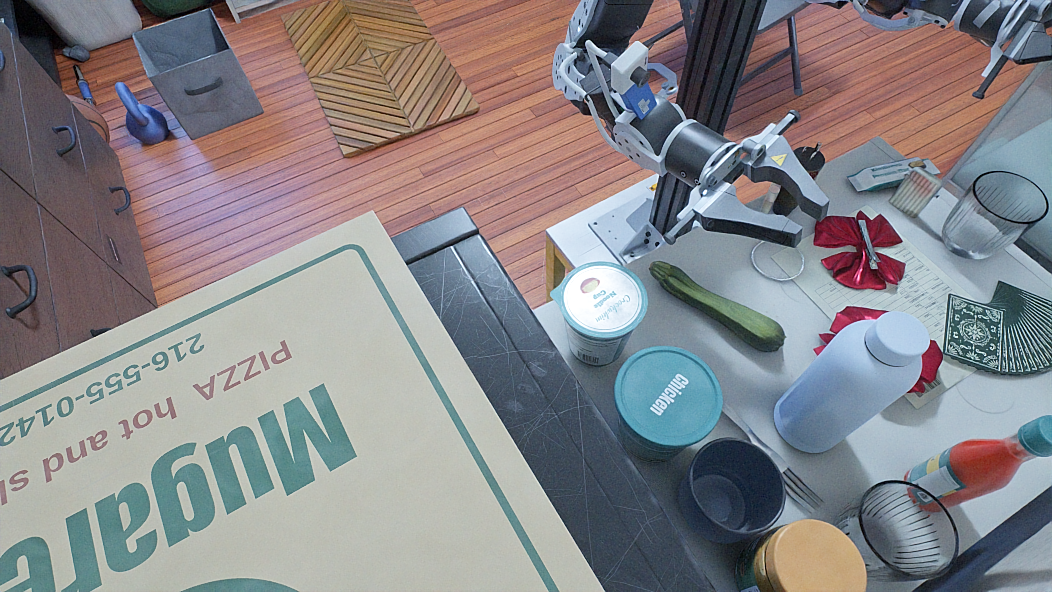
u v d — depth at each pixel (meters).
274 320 0.361
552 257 1.317
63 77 2.322
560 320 0.724
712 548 0.586
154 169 2.050
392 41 2.328
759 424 0.650
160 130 2.077
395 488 0.306
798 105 2.120
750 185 1.933
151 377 0.343
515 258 1.811
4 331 0.943
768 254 0.766
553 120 2.117
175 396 0.337
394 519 0.298
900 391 0.485
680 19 2.397
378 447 0.318
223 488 0.309
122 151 2.100
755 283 0.743
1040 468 0.617
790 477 0.617
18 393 0.340
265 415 0.329
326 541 0.294
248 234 1.890
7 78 1.416
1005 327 0.693
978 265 0.748
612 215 1.274
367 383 0.337
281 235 1.884
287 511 0.302
